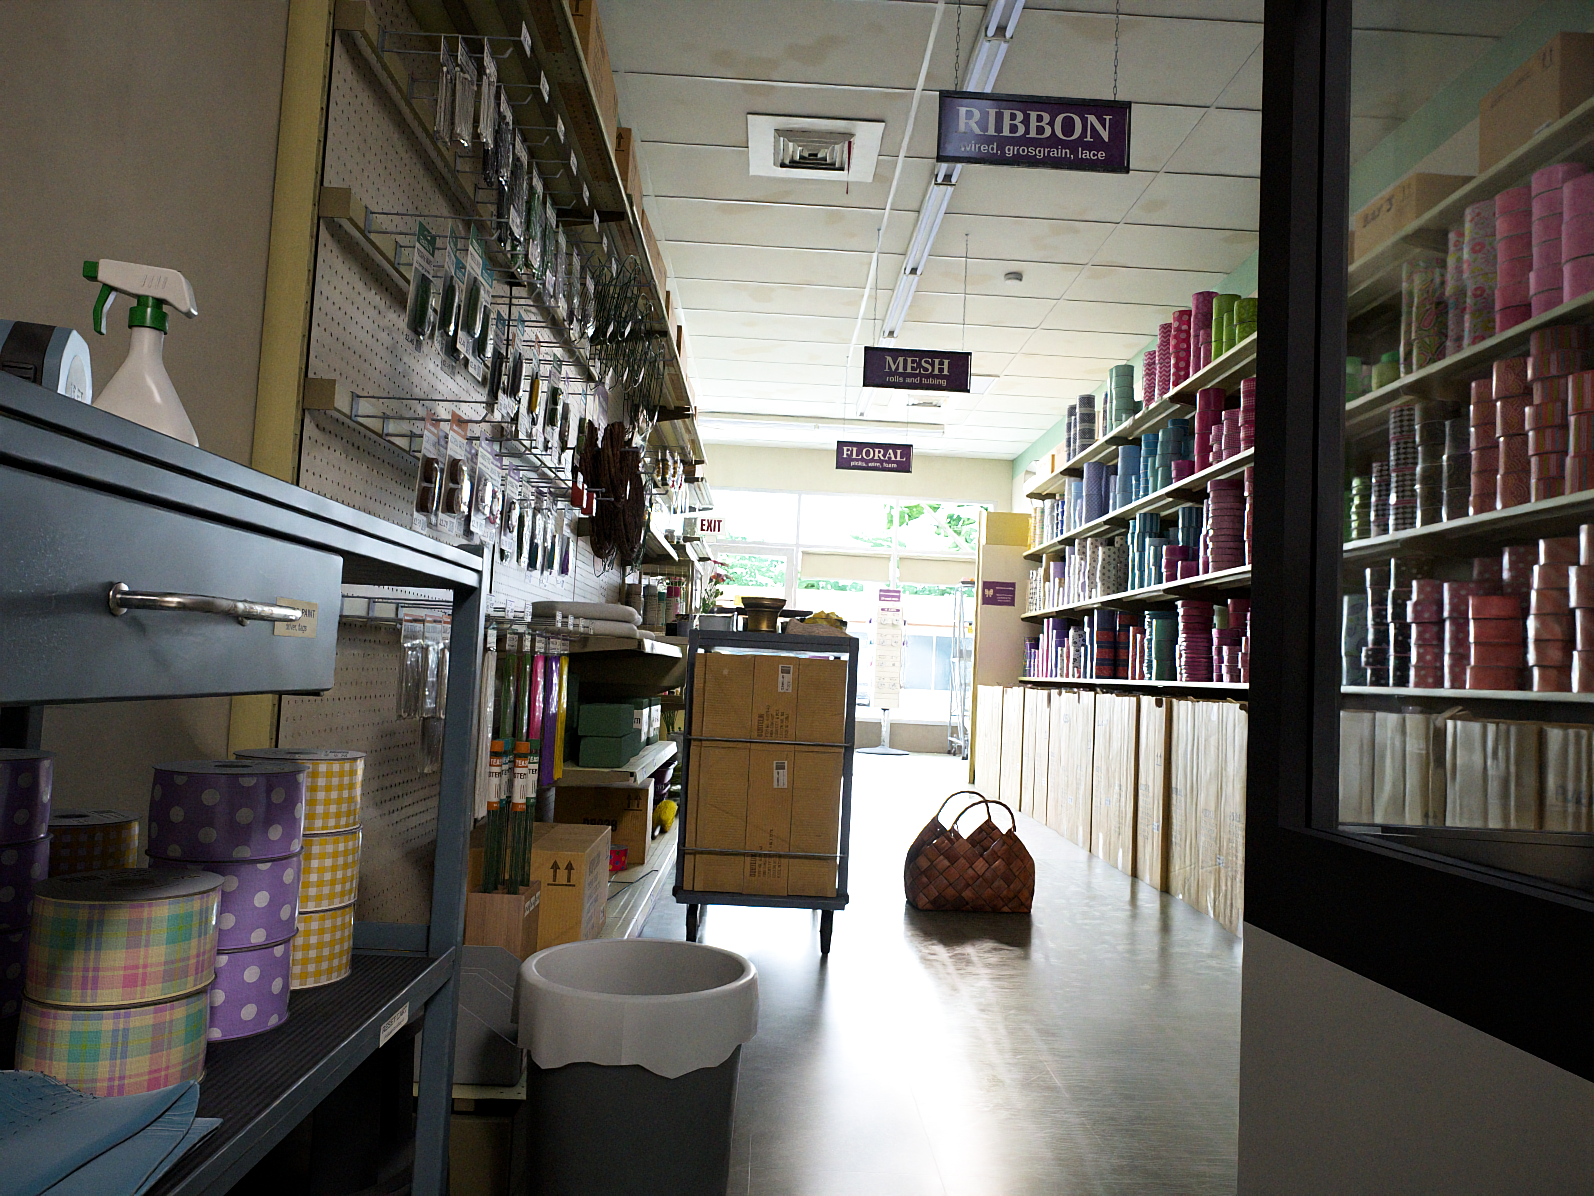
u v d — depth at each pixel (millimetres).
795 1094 2142
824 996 2800
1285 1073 458
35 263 1193
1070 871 4865
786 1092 2150
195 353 1525
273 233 1721
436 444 1847
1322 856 440
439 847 1114
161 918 723
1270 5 522
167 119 1428
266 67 1686
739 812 3119
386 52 1874
